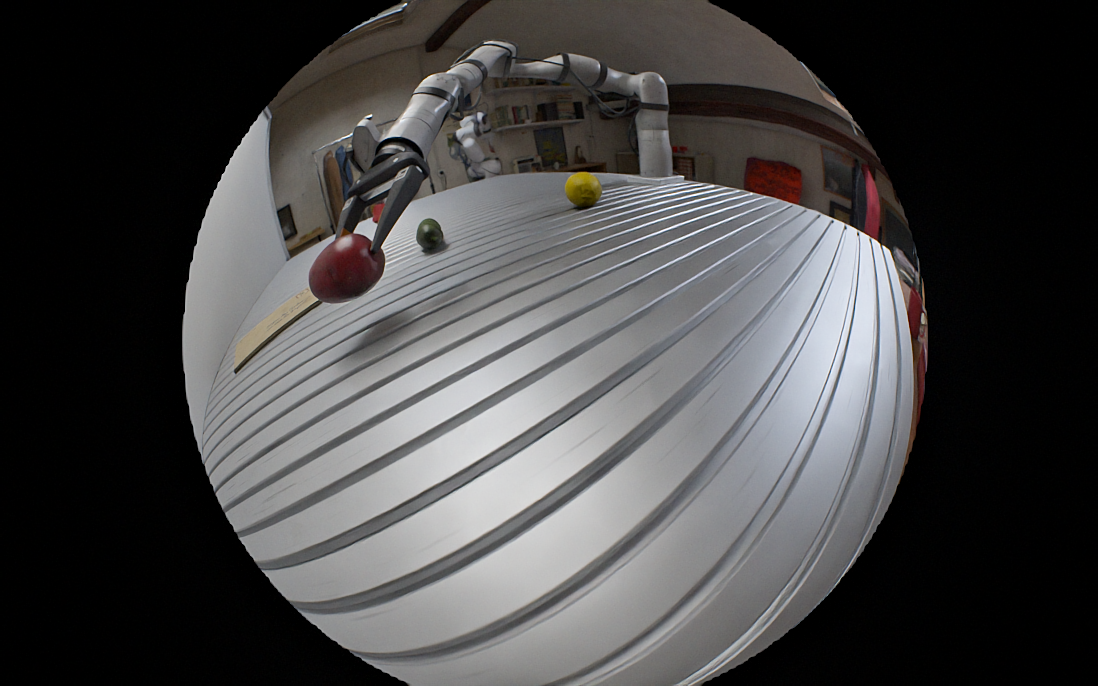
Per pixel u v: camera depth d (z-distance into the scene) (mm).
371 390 227
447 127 2392
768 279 274
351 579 97
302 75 789
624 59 1923
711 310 256
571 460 153
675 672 52
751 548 95
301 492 140
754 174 2388
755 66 1164
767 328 212
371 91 1745
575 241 424
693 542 106
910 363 125
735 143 2628
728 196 613
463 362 233
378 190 309
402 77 1841
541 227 510
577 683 63
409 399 208
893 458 80
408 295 370
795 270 287
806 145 1885
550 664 69
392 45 1424
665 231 429
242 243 564
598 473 157
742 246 351
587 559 109
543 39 1773
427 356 248
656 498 128
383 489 146
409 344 274
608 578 101
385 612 85
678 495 137
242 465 152
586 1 1039
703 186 726
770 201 580
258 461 158
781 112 1515
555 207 632
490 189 1116
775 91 1365
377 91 1783
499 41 461
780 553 86
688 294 268
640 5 944
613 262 346
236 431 187
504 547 118
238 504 111
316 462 162
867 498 77
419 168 290
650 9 966
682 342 215
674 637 71
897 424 98
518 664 69
